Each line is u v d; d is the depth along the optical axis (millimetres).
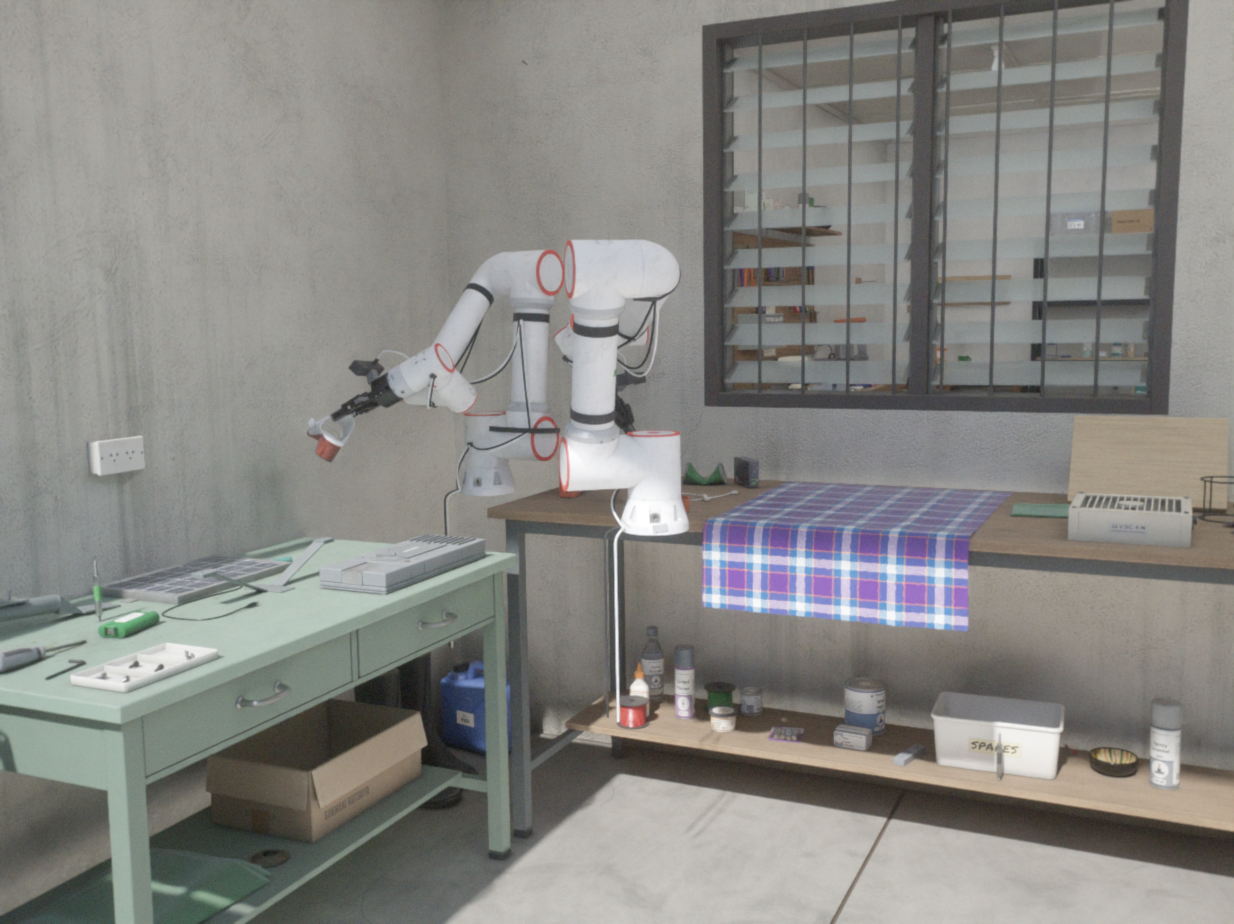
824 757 3011
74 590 2506
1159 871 2828
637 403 3516
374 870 2884
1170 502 2538
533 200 3580
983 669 3184
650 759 3556
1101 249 2945
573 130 3497
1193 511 2734
